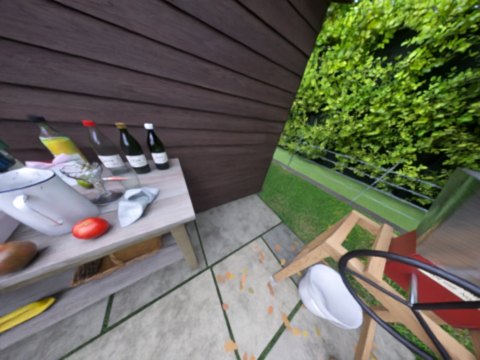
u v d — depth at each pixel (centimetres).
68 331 58.7
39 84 40.5
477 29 156.5
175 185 54.7
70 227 30.6
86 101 48.1
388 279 102.6
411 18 177.4
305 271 98.2
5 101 39.5
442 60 165.2
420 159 212.5
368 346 57.7
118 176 54.1
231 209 146.0
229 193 144.3
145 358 55.7
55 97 44.0
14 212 23.8
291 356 62.1
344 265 40.9
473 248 26.1
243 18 57.6
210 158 98.1
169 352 57.9
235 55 64.7
